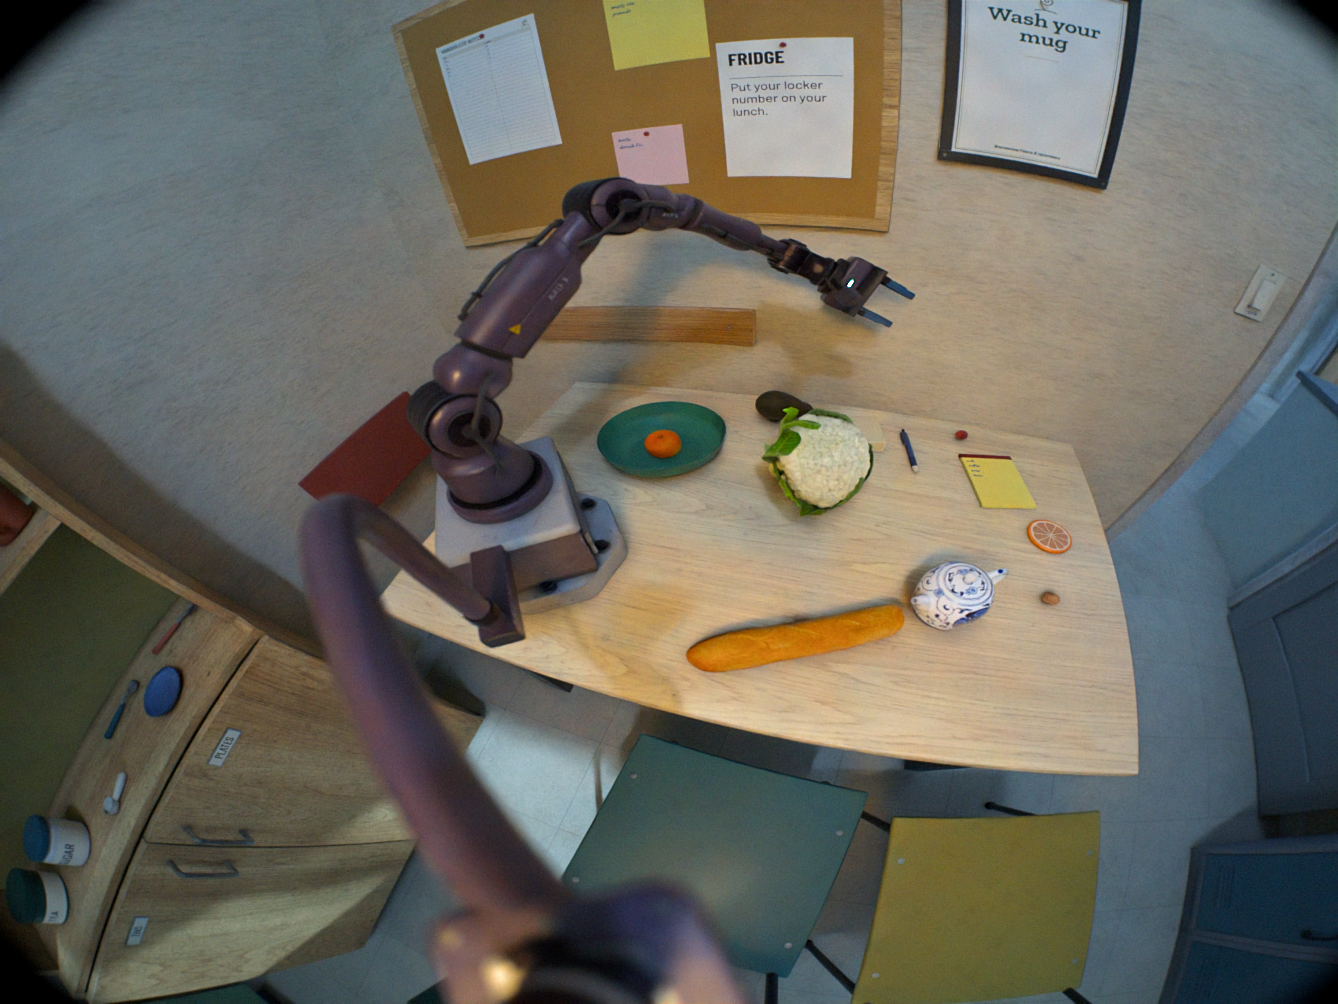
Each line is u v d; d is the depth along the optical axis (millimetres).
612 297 860
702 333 867
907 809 874
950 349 741
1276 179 219
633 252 755
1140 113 264
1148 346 563
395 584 651
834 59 358
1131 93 245
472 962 51
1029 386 740
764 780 634
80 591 361
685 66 412
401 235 805
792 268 563
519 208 696
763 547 651
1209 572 1185
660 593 610
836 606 571
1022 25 226
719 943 58
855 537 649
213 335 526
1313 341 1527
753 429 850
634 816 603
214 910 282
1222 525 1248
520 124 535
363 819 649
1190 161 283
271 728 489
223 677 435
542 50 403
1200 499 1411
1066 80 273
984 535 626
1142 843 634
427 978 549
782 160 525
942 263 607
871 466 657
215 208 416
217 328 528
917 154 463
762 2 297
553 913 62
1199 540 1295
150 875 220
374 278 801
